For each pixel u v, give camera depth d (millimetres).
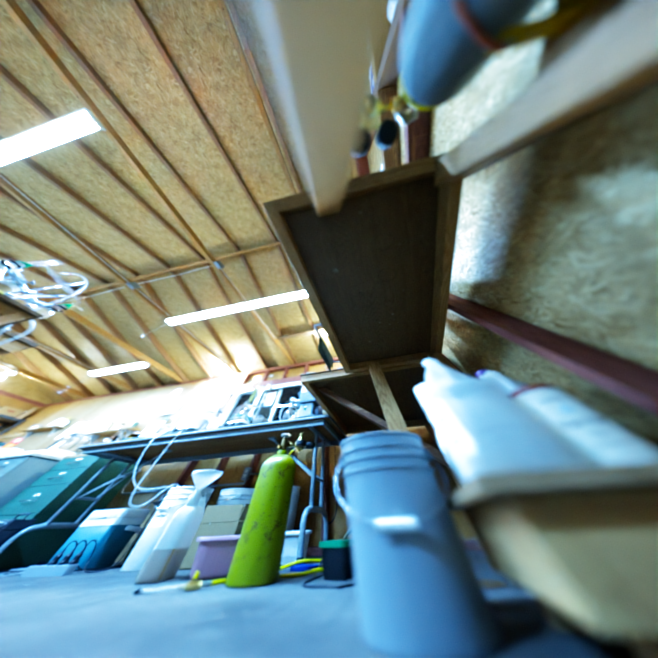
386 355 1061
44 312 951
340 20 79
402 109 427
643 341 329
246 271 2686
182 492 1150
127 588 585
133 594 518
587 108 227
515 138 277
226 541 716
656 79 238
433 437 1508
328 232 611
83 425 2823
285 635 275
